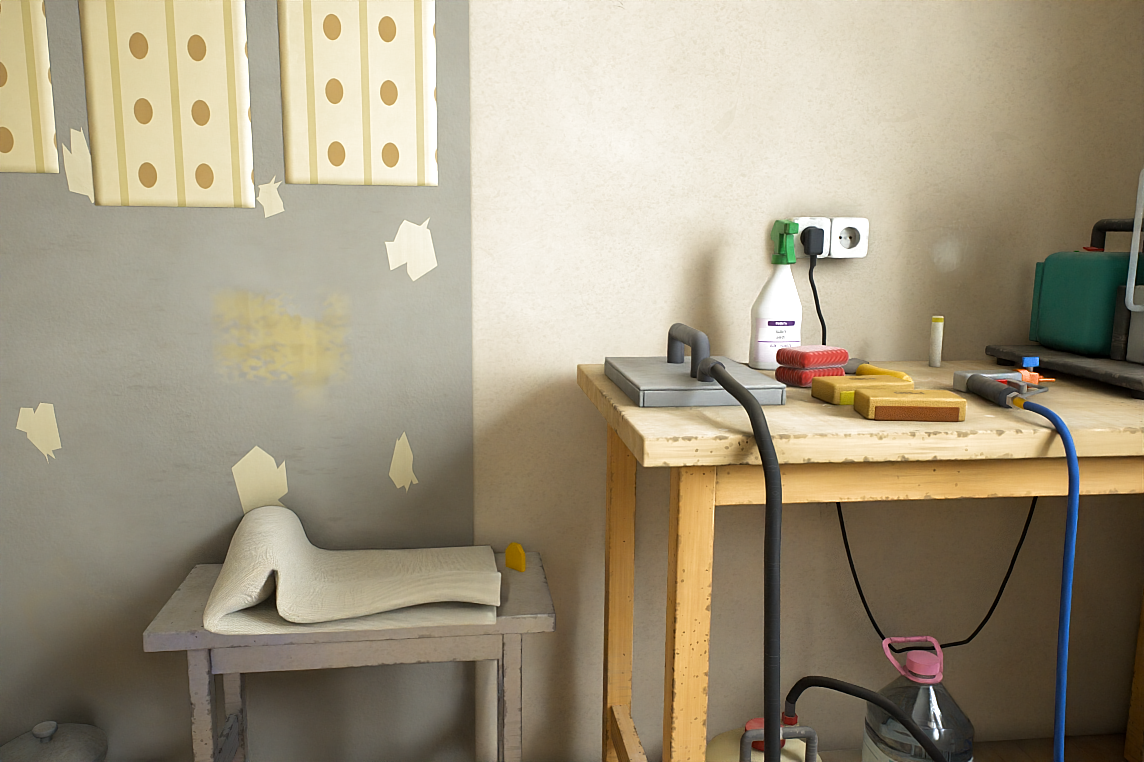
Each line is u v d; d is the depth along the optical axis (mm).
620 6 1501
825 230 1564
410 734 1665
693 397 1171
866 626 1753
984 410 1167
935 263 1647
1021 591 1784
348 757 1657
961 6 1574
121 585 1551
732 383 1094
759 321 1479
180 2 1411
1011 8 1586
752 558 1698
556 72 1505
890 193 1614
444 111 1489
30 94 1406
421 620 1308
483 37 1481
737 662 1730
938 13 1571
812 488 1073
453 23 1468
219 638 1297
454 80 1483
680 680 1082
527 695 1686
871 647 1762
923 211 1627
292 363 1525
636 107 1532
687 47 1526
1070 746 1818
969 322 1675
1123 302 1394
